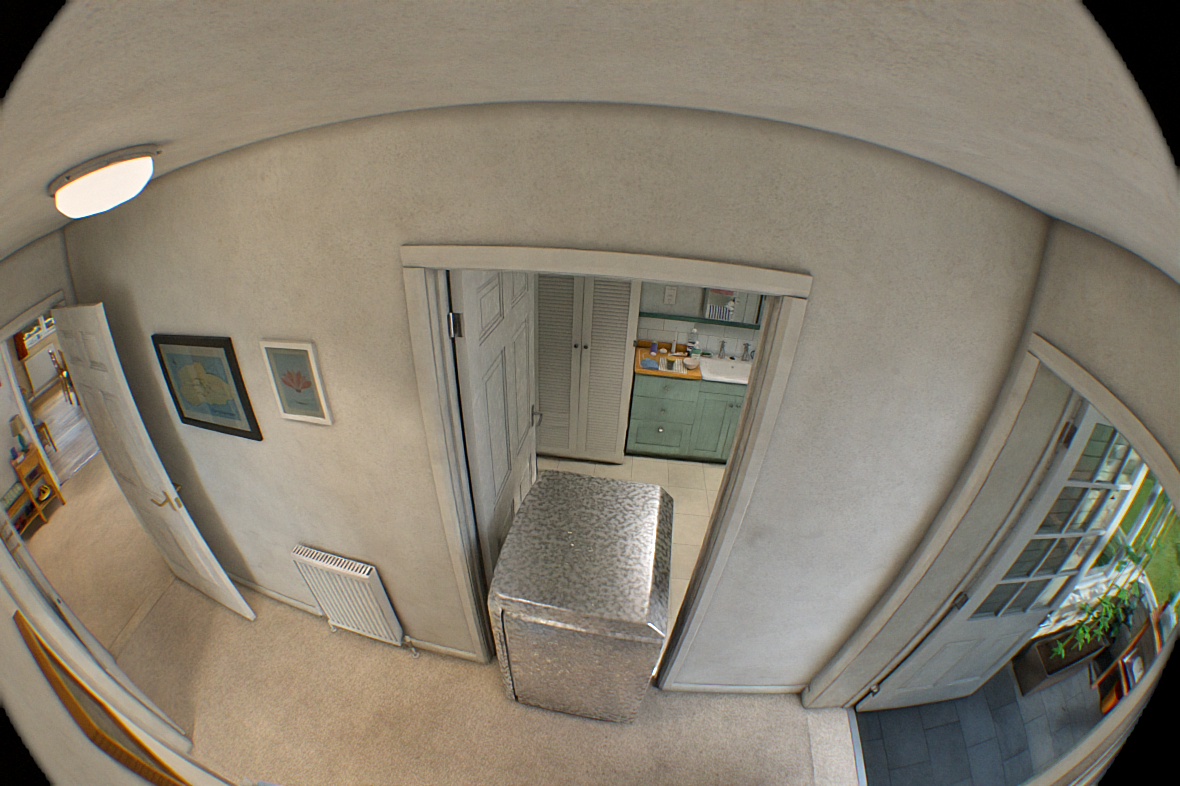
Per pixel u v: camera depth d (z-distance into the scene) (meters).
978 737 1.325
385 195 0.982
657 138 0.840
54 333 4.304
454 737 1.698
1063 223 0.625
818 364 1.035
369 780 1.433
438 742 1.665
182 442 1.656
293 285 1.145
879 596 1.447
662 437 3.535
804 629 1.597
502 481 1.892
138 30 0.112
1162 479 0.288
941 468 1.119
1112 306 0.484
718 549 1.387
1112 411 0.490
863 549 1.327
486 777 1.539
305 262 1.102
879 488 1.192
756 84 0.485
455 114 0.865
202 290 1.201
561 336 3.065
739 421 1.221
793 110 0.616
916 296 0.895
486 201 0.963
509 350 1.783
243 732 1.458
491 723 1.783
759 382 1.099
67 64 0.075
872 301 0.928
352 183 0.973
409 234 1.027
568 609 1.370
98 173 0.384
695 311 3.415
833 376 1.043
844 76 0.346
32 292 1.015
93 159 0.357
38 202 0.372
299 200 1.009
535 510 1.773
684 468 3.582
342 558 1.755
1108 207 0.268
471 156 0.912
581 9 0.282
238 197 1.017
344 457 1.462
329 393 1.326
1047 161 0.290
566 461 3.624
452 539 1.557
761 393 1.093
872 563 1.357
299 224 1.045
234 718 1.507
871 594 1.444
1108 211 0.283
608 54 0.429
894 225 0.827
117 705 0.446
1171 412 0.276
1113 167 0.149
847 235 0.866
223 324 1.258
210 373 1.370
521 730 1.763
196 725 1.381
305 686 1.791
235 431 1.490
